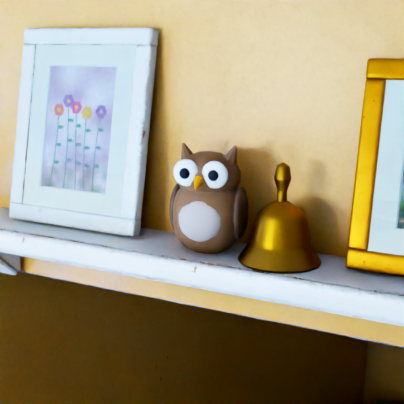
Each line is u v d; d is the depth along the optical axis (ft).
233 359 6.075
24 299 3.541
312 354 8.203
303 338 7.821
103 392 4.287
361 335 2.335
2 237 2.563
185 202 2.257
